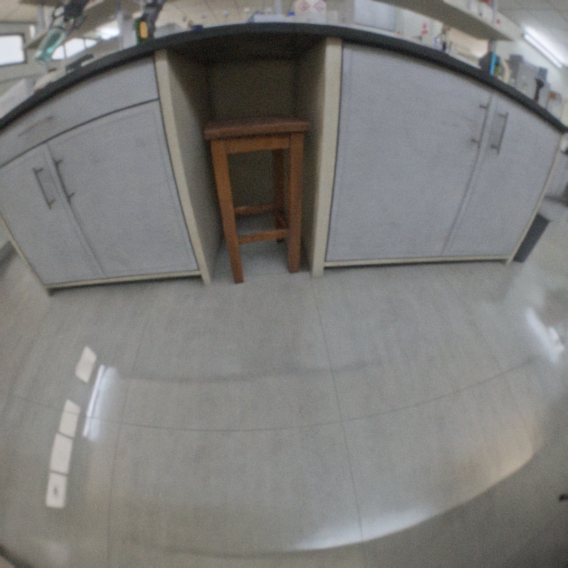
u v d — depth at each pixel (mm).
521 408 503
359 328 801
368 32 372
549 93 1472
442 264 1045
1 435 391
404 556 291
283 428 573
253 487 459
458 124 556
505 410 516
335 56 443
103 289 953
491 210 788
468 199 750
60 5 211
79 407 559
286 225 950
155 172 628
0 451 347
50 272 820
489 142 583
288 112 988
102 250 789
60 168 540
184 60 528
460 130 570
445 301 873
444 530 316
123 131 521
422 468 456
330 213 796
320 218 793
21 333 738
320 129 621
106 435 513
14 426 438
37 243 706
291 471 489
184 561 298
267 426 577
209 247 956
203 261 876
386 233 856
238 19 3274
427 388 624
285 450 530
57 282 866
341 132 599
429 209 787
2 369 585
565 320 724
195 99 696
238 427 574
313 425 577
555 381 527
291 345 762
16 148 431
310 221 931
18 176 500
